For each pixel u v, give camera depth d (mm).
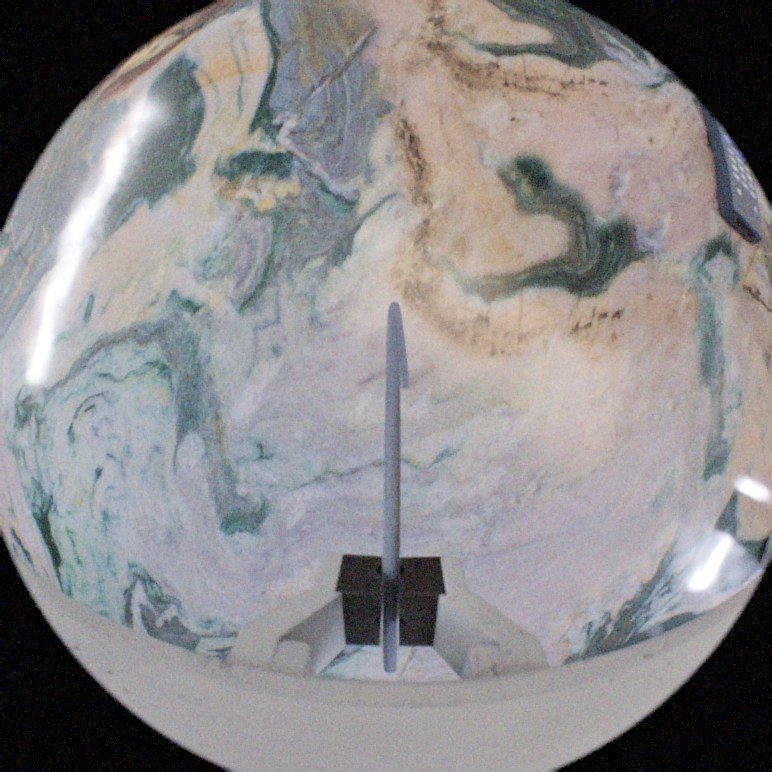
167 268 210
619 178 191
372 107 193
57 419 227
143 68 189
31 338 221
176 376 218
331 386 214
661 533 217
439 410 213
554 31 176
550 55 180
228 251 207
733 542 216
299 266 207
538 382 209
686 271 195
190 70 191
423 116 193
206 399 218
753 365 199
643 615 226
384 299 207
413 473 218
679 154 184
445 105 191
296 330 211
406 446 216
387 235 203
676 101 175
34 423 230
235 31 185
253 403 217
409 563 89
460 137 194
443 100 191
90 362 220
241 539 229
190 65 190
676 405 206
